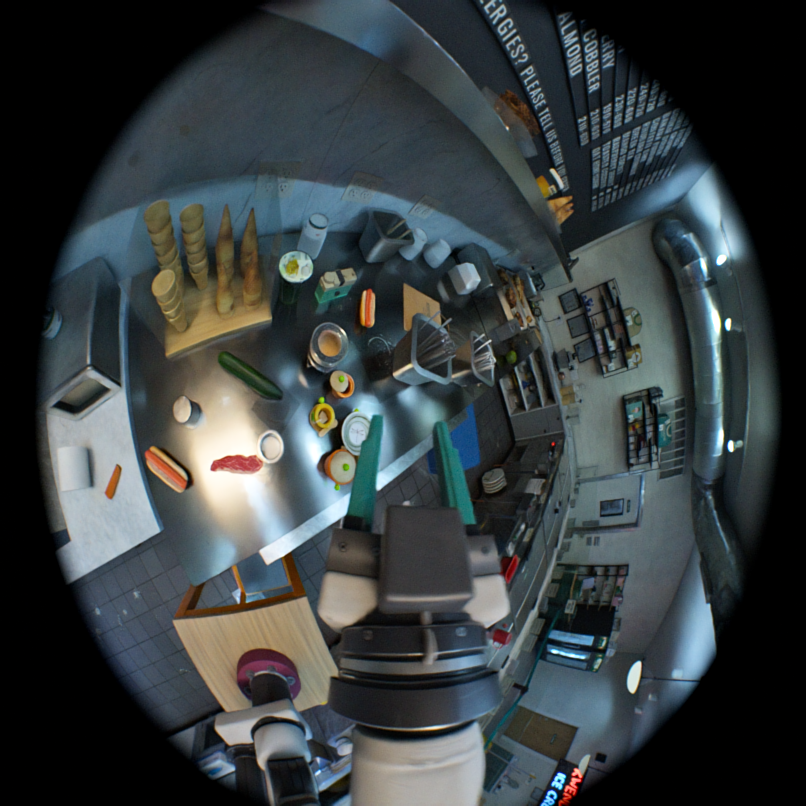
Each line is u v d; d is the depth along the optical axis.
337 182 0.448
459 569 0.061
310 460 0.501
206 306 0.348
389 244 0.646
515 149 0.225
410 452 0.770
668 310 1.067
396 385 0.710
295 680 0.251
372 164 0.432
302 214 0.498
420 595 0.053
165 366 0.278
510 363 1.327
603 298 1.700
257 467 0.406
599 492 2.411
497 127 0.178
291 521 0.439
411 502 1.752
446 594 0.054
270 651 0.269
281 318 0.503
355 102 0.222
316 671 0.319
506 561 1.127
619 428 1.985
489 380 0.829
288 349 0.507
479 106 0.141
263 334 0.466
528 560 1.166
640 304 1.373
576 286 1.991
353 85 0.177
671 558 1.167
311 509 0.477
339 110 0.229
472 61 0.143
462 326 1.026
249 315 0.428
